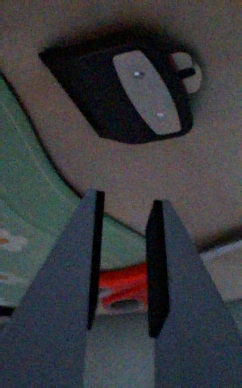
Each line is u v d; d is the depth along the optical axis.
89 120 0.174
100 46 0.134
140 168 0.209
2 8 0.132
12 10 0.133
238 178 0.213
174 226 0.099
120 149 0.197
